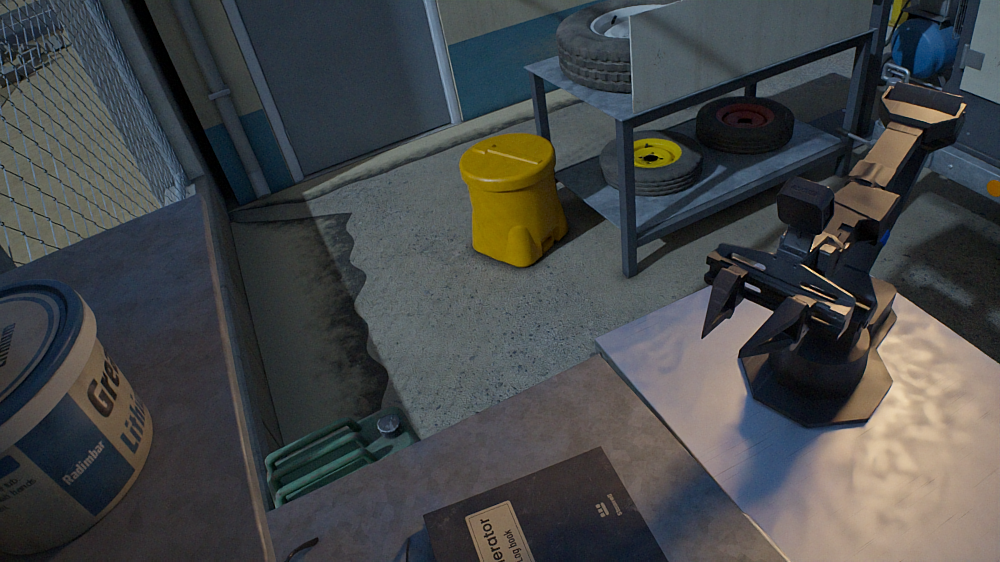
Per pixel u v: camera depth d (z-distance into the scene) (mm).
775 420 831
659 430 718
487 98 3441
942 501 693
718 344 954
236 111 2889
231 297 2103
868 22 2043
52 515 234
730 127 2422
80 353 234
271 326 2344
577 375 805
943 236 2105
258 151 3042
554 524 633
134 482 267
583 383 793
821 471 759
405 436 1361
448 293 2324
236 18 2674
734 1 1746
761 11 1810
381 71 3123
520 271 2354
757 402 859
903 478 728
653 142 2456
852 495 726
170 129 2660
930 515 684
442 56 3204
